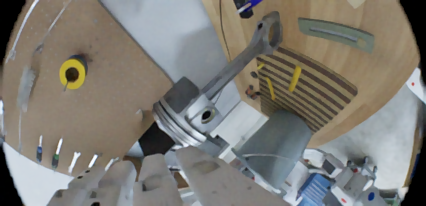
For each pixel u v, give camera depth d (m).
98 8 0.164
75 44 0.168
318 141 0.428
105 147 0.371
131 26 0.268
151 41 0.334
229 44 0.444
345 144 1.241
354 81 0.152
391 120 0.352
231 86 0.747
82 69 0.181
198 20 0.389
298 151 0.389
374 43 0.069
